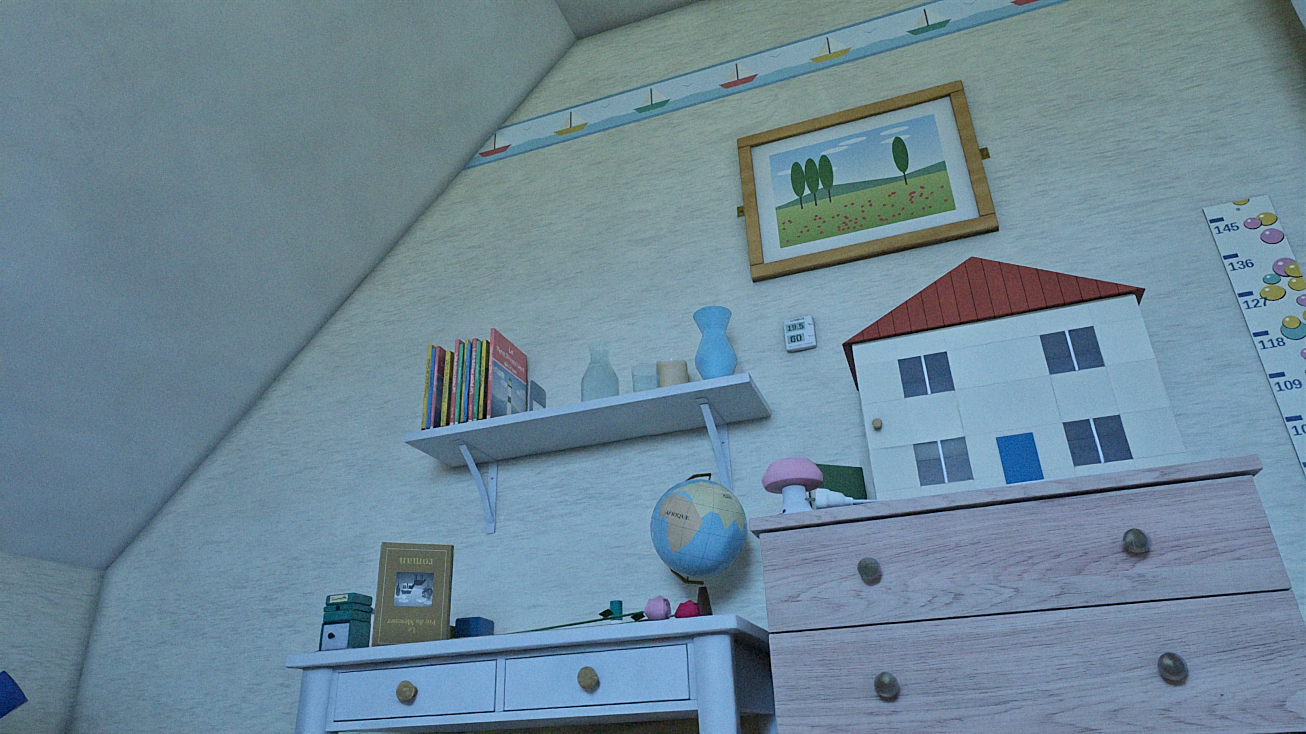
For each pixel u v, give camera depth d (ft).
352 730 4.861
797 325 6.418
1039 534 4.023
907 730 3.893
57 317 6.425
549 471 6.745
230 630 7.216
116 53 5.767
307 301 7.969
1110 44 6.508
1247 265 5.524
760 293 6.715
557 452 6.788
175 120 6.269
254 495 7.714
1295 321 5.297
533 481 6.760
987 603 3.984
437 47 7.501
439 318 7.778
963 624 3.985
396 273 8.194
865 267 6.486
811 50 7.497
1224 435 5.199
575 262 7.484
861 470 5.640
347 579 7.007
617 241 7.414
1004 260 6.124
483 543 6.697
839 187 6.798
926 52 7.067
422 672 4.730
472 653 4.650
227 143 6.634
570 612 6.219
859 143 6.895
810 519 4.388
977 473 4.711
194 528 7.809
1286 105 5.859
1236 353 5.355
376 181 7.799
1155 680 3.643
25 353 6.400
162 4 5.805
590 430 6.391
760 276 6.688
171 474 7.925
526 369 7.120
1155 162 6.022
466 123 8.172
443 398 6.604
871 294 6.381
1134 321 4.739
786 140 7.159
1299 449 5.021
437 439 6.434
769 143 7.208
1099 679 3.714
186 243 6.832
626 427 6.363
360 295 8.246
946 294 5.183
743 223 7.031
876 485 4.877
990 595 3.993
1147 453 4.455
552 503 6.623
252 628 7.145
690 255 7.089
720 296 6.832
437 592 5.187
